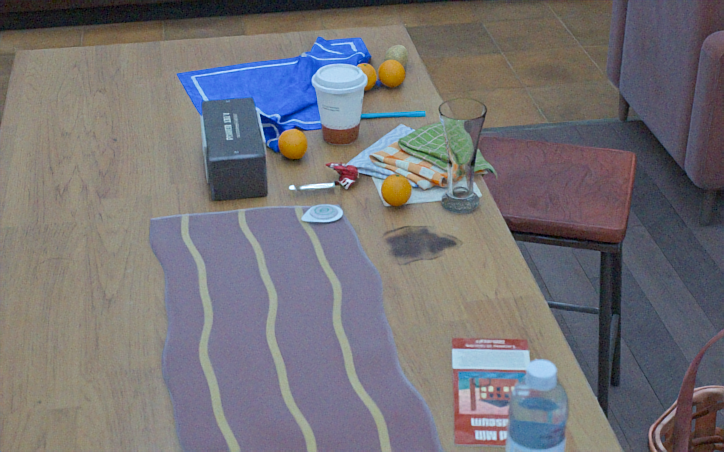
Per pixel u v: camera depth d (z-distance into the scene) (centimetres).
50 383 158.6
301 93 225.5
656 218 373.2
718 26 344.4
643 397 300.7
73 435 149.9
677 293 338.9
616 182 257.4
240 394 156.2
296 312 171.5
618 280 285.8
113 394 156.6
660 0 370.6
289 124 218.5
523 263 182.3
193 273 179.8
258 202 198.0
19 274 180.4
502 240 187.8
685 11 352.7
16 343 166.0
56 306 173.3
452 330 168.1
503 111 436.6
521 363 161.4
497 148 270.0
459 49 484.1
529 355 163.2
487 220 192.9
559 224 245.0
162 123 222.4
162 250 185.1
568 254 356.2
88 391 157.2
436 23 507.3
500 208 249.0
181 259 183.0
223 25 506.4
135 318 170.8
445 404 154.7
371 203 197.6
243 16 514.7
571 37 494.0
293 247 186.0
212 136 200.7
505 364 161.3
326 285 177.1
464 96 447.3
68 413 153.5
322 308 172.3
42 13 501.1
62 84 236.9
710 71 340.5
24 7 491.5
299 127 220.8
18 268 181.7
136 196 199.8
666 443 212.3
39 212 195.6
